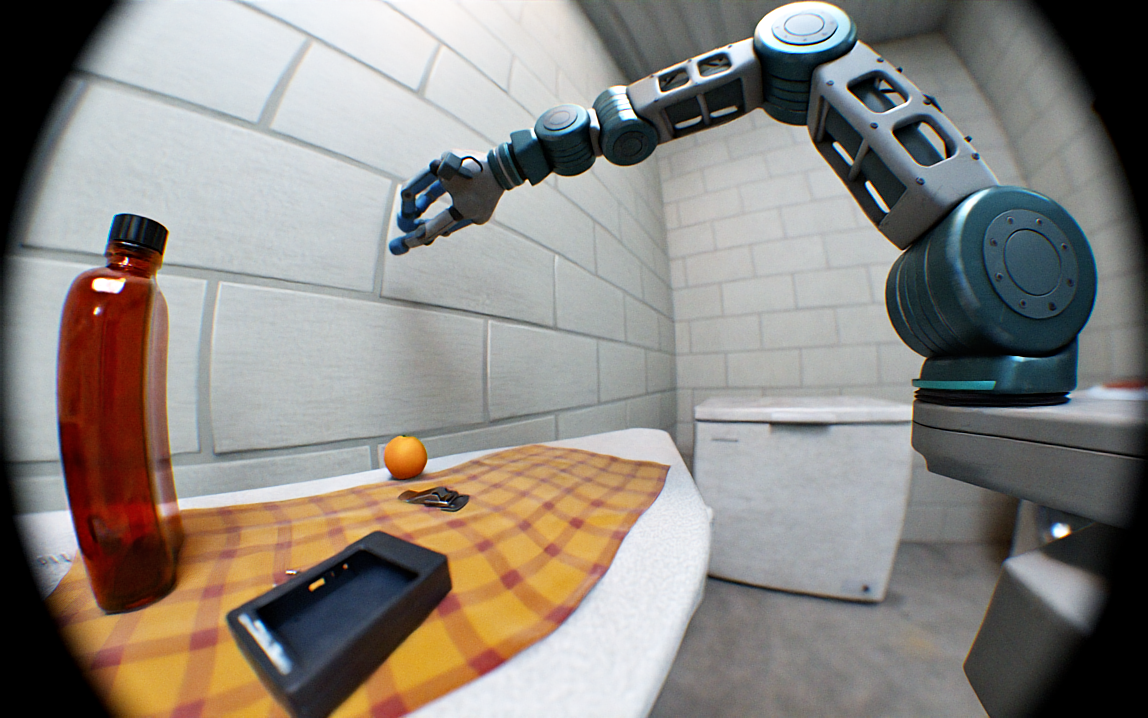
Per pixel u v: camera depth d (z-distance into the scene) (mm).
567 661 80
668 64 1398
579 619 104
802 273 1270
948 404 99
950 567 540
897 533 578
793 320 1309
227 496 146
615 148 270
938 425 104
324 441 292
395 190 377
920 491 818
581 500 242
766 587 877
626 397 1080
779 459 889
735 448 997
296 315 269
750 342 1459
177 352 150
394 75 334
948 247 84
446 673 68
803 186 1225
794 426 865
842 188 1085
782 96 172
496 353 563
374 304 362
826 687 383
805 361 1266
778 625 667
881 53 749
